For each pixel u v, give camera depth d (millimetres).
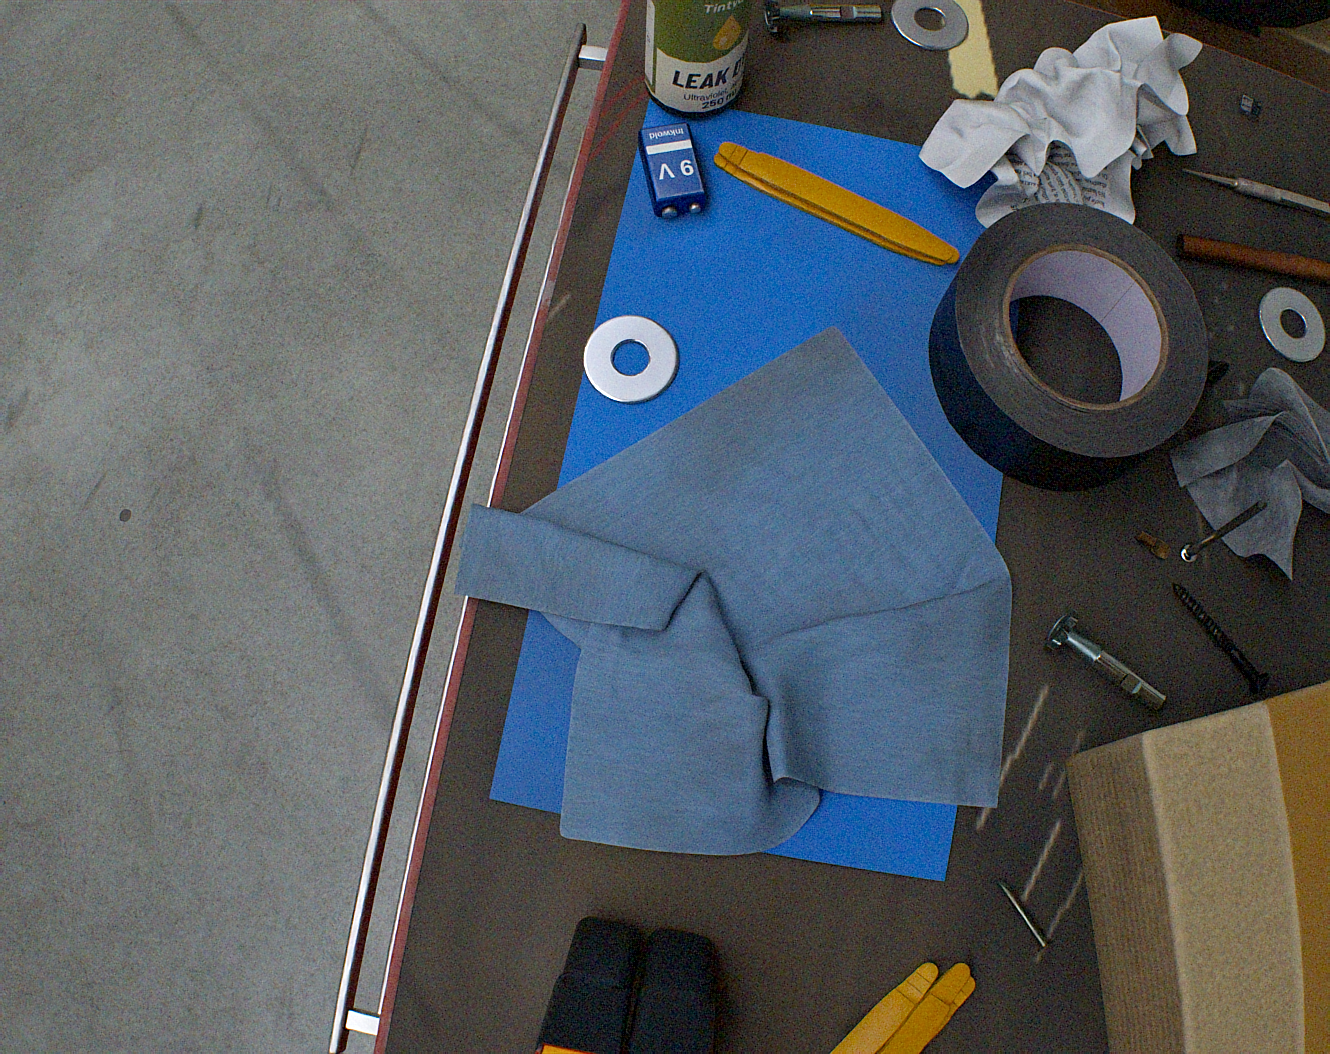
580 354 593
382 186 1676
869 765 539
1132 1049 473
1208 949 424
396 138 1698
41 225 1663
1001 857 532
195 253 1647
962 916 524
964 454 579
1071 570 567
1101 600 564
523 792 535
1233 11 698
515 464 577
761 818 523
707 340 592
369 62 1735
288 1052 1365
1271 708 449
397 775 594
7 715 1467
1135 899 466
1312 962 420
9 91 1737
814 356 590
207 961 1393
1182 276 554
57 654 1492
